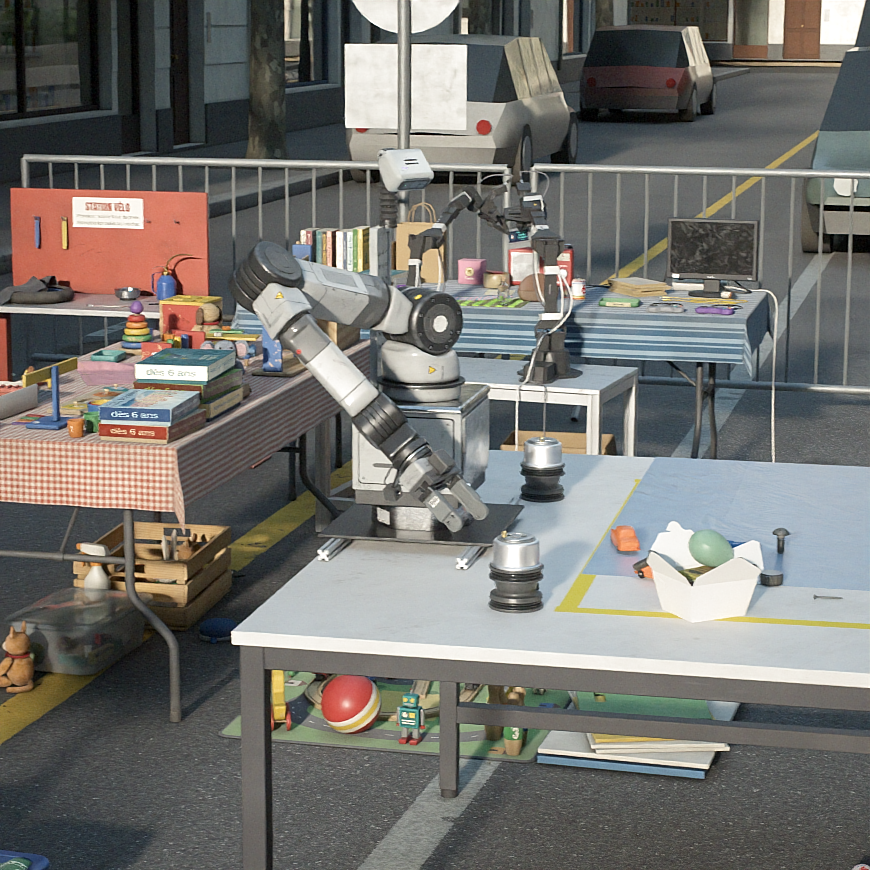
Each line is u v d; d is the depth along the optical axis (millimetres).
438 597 3717
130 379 6228
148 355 6133
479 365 7581
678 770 5204
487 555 4001
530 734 5502
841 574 3874
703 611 3571
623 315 7617
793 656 3388
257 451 5881
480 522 4137
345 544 4060
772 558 3984
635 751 5254
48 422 5528
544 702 5755
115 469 5331
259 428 5891
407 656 3457
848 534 4167
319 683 5868
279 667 3517
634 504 4410
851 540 4120
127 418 5328
